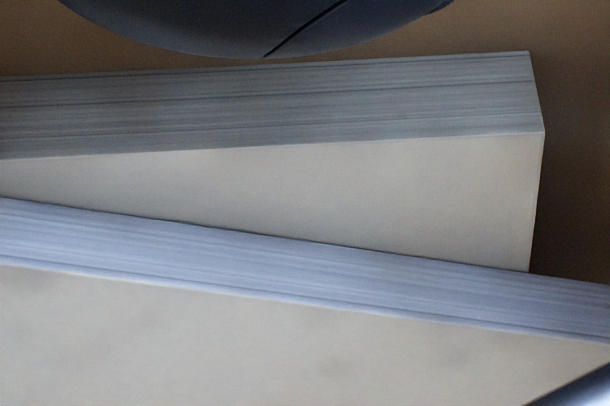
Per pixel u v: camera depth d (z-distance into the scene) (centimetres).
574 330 35.6
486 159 33.7
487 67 34.4
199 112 33.7
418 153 33.5
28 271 32.8
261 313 34.2
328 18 24.7
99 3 25.7
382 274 35.1
